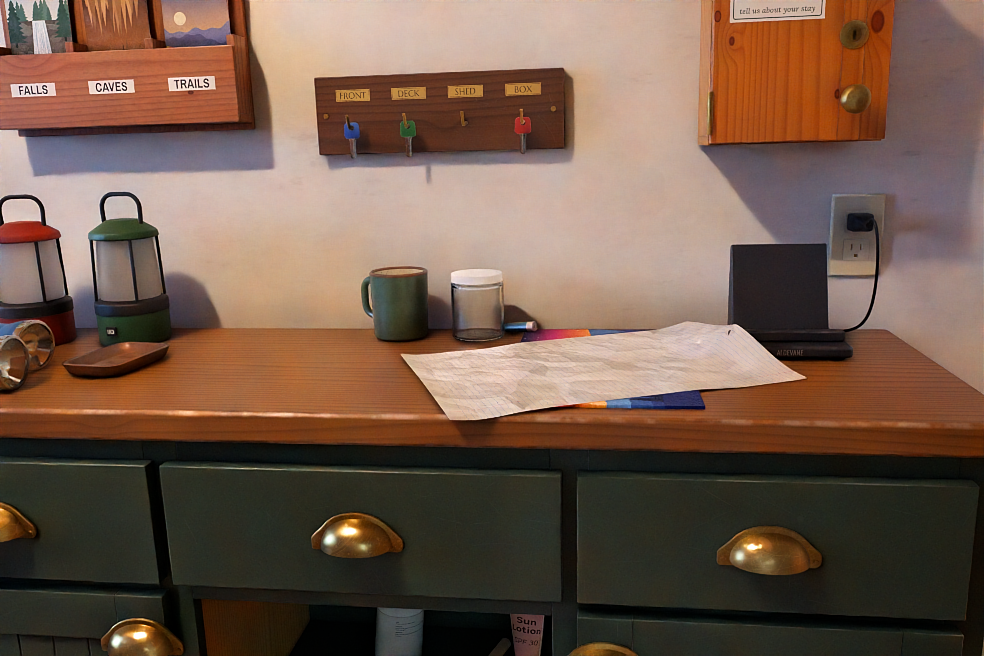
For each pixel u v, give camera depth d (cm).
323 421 88.6
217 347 119.1
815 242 119.2
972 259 116.9
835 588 85.4
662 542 86.7
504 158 122.4
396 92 120.6
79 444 95.6
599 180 121.3
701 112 113.7
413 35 120.3
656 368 100.3
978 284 117.5
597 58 117.7
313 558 92.6
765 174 118.1
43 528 96.4
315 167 126.4
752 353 102.4
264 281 131.5
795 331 105.0
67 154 131.2
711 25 104.2
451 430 86.9
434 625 138.2
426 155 123.8
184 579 95.4
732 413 84.7
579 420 84.9
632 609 91.0
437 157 123.7
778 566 82.7
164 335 123.4
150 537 94.8
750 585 86.5
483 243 125.6
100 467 93.6
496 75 118.3
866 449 81.6
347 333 125.5
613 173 120.8
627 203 121.5
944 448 80.6
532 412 86.8
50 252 121.8
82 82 122.1
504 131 119.8
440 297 128.3
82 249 134.4
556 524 87.9
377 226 127.1
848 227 116.6
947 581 83.6
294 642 133.8
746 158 118.0
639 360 104.1
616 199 121.6
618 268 123.7
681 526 86.1
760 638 87.6
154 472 94.8
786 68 102.5
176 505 93.4
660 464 87.0
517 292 126.5
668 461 86.8
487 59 119.7
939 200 115.8
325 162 126.1
